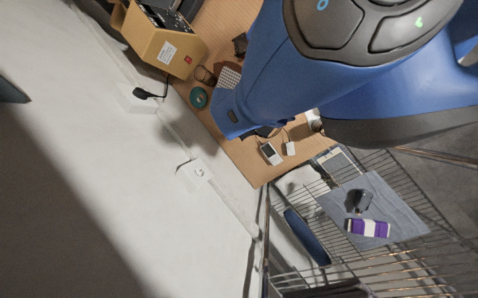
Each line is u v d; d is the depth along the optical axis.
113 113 0.303
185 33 0.410
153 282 0.184
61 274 0.137
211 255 0.272
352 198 0.436
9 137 0.167
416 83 0.085
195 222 0.290
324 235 1.156
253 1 0.446
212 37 0.521
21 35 0.255
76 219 0.167
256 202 0.568
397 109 0.093
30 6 0.311
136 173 0.259
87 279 0.147
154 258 0.201
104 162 0.229
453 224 0.999
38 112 0.203
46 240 0.143
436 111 0.085
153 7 0.382
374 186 0.407
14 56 0.225
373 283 0.212
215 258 0.274
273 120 0.156
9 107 0.183
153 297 0.176
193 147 0.424
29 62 0.237
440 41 0.078
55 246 0.144
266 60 0.065
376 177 0.399
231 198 0.410
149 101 0.373
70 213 0.166
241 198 0.496
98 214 0.185
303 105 0.079
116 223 0.193
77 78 0.289
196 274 0.230
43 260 0.135
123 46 0.528
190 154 0.403
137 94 0.338
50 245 0.143
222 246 0.305
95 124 0.257
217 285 0.245
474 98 0.078
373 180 0.404
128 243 0.189
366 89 0.098
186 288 0.208
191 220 0.286
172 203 0.277
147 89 0.429
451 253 0.168
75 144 0.214
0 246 0.123
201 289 0.222
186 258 0.234
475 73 0.079
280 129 0.510
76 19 0.410
